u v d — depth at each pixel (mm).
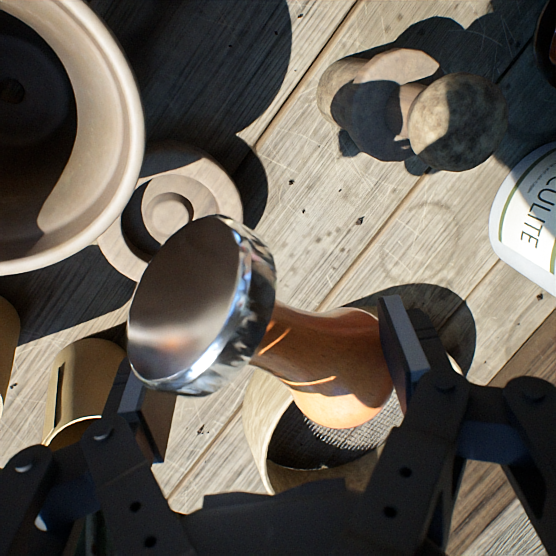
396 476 97
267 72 288
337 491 104
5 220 208
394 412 449
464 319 427
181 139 288
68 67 237
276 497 105
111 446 123
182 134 287
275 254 341
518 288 432
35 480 118
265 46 281
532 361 449
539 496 114
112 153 204
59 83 249
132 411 134
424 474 96
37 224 207
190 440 387
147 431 138
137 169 188
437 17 306
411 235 370
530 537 416
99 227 192
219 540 98
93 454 122
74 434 305
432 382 122
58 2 163
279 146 309
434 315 413
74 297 308
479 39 321
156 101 275
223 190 281
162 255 149
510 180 368
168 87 274
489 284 418
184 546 92
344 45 295
